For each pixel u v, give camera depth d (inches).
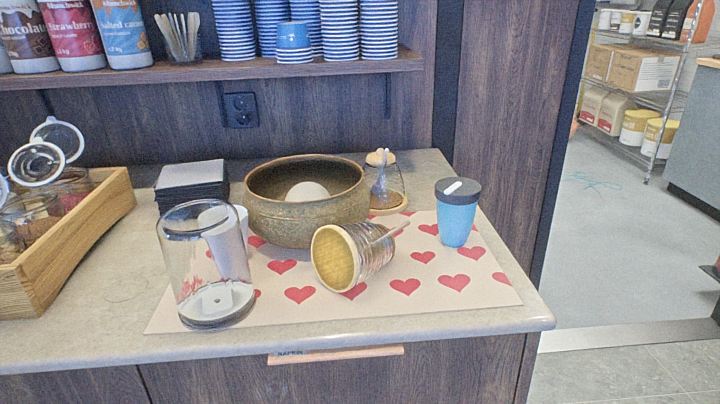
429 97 48.55
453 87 48.35
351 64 35.47
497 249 31.69
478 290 27.45
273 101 47.45
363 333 24.55
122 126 47.47
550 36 46.47
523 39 46.40
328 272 27.42
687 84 127.95
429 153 49.87
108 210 35.35
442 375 27.56
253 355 25.53
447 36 45.78
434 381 27.76
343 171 36.71
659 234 99.48
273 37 38.61
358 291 27.76
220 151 49.63
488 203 55.54
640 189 120.56
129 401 26.52
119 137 48.01
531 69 47.96
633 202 113.84
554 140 52.00
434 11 44.44
